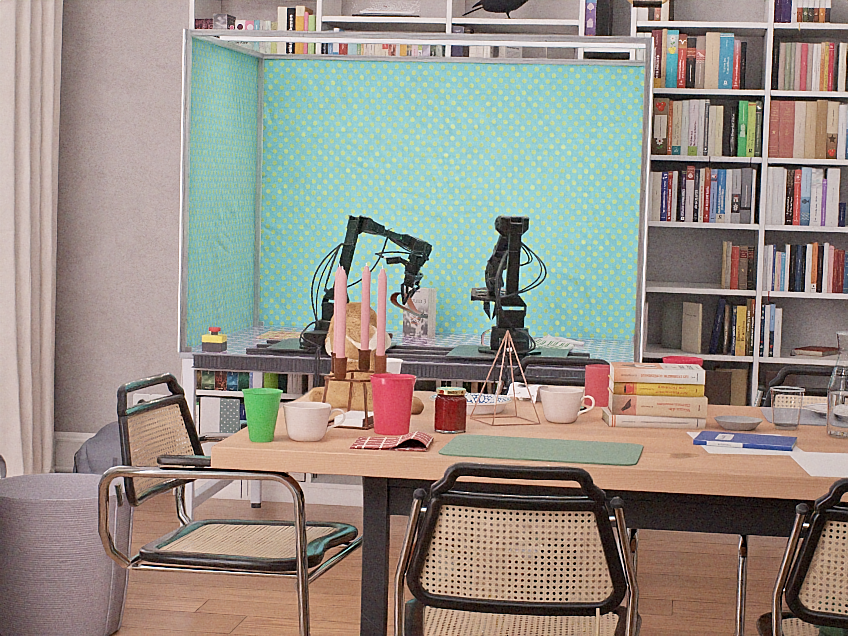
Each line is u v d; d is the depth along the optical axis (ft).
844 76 21.149
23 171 20.918
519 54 22.333
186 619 16.510
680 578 18.815
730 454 11.729
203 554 12.531
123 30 23.809
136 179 23.940
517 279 18.572
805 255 21.386
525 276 21.561
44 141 21.693
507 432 12.458
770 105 21.322
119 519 15.628
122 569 15.822
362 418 12.451
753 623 16.964
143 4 23.740
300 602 12.102
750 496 10.963
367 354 12.970
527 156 21.446
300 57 21.658
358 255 21.816
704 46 21.368
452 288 21.692
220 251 20.196
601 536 9.780
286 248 21.930
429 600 9.977
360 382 12.382
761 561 19.784
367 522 11.726
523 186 21.480
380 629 11.769
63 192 24.108
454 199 21.605
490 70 21.425
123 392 12.740
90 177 24.035
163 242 23.951
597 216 21.389
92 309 24.174
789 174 21.339
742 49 21.297
